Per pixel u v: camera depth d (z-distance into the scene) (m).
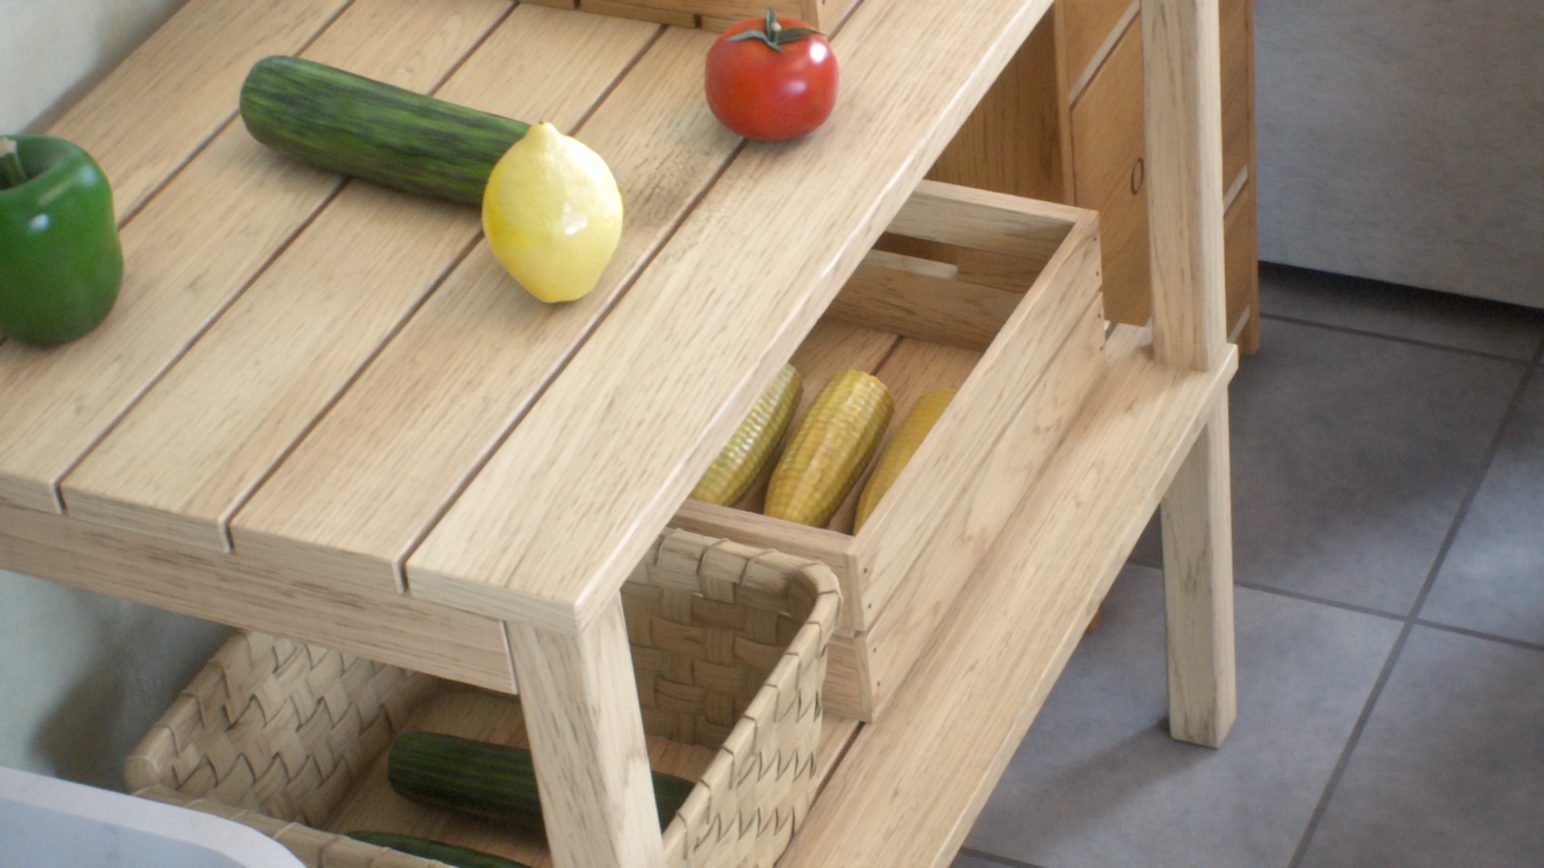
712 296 1.607
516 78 1.776
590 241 1.575
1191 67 2.105
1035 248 2.198
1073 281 2.162
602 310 1.608
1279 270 2.908
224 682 1.881
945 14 1.787
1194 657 2.409
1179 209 2.175
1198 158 2.145
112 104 1.791
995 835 2.409
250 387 1.583
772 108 1.673
